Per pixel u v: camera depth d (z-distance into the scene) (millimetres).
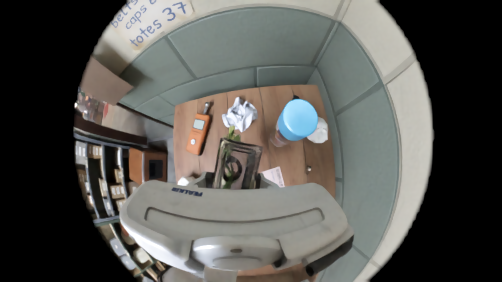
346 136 272
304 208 77
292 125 168
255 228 62
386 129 119
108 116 1598
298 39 239
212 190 94
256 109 379
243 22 184
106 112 1672
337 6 87
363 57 132
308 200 86
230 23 182
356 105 211
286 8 142
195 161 361
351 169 249
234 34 218
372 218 118
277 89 388
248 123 358
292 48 278
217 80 404
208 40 219
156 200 61
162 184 82
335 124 326
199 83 395
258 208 79
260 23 191
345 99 252
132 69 176
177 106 399
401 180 61
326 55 274
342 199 278
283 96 383
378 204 115
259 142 362
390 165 104
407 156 54
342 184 290
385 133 123
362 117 196
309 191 99
